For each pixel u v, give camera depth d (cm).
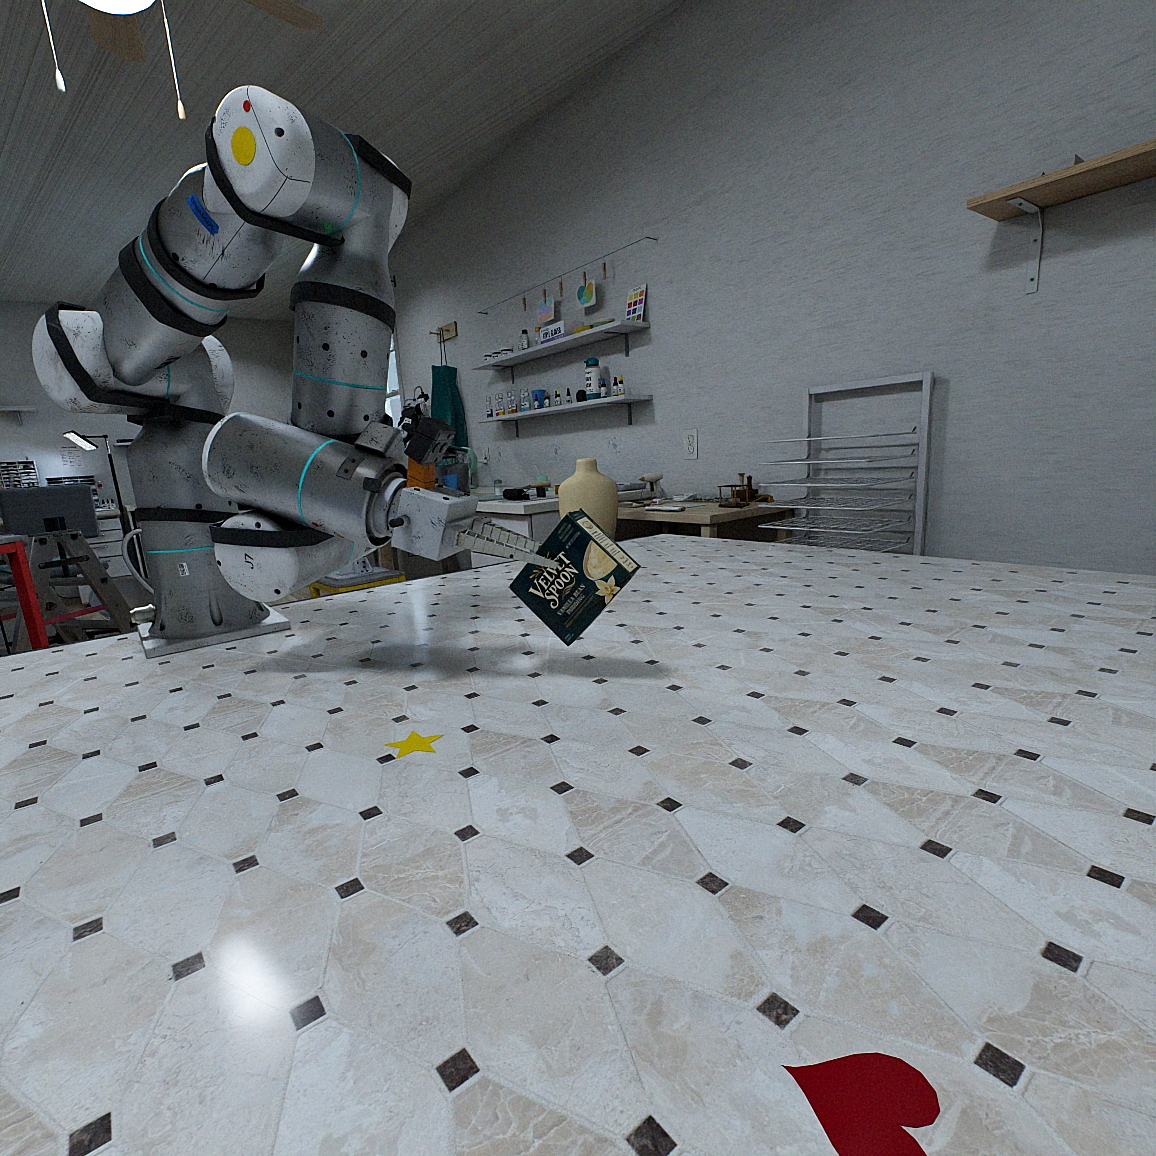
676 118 216.8
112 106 242.6
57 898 34.7
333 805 42.4
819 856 34.1
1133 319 133.9
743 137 198.1
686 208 220.3
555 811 40.0
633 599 95.2
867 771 42.4
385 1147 20.9
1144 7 124.4
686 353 232.0
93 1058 24.9
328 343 65.4
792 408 201.6
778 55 184.5
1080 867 32.0
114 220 348.1
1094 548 146.2
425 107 257.0
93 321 69.8
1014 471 156.2
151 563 85.0
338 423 68.8
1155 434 134.4
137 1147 21.4
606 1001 26.0
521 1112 21.8
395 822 39.9
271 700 62.7
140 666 77.1
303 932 30.9
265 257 65.2
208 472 62.1
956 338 161.0
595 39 221.5
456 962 28.5
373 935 30.4
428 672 68.1
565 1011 25.6
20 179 295.2
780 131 188.2
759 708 53.5
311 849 37.7
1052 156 139.6
